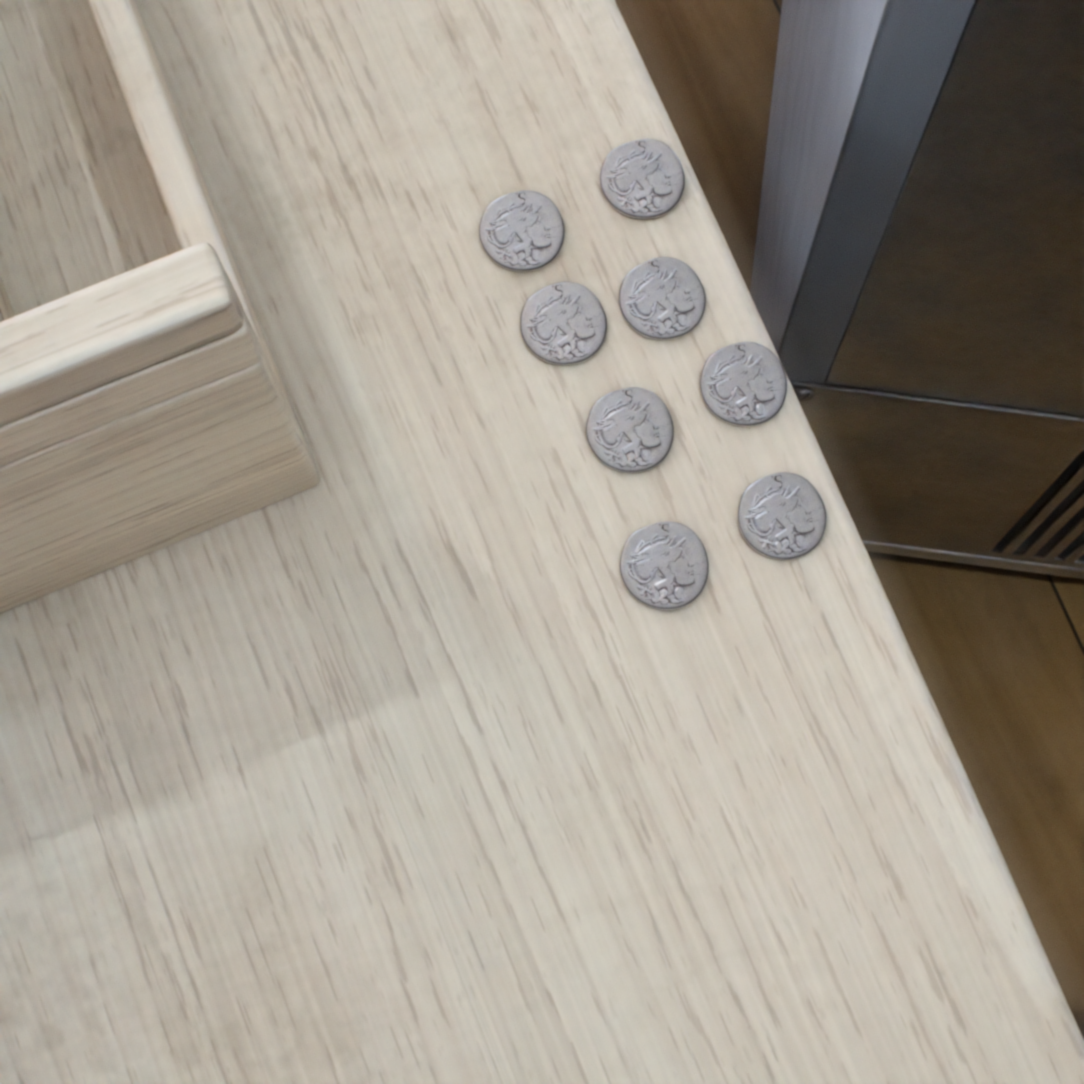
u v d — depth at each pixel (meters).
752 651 0.404
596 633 0.405
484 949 0.391
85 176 0.423
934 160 0.528
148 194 0.422
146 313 0.304
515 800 0.398
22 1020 0.390
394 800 0.398
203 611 0.407
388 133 0.430
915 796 0.396
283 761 0.400
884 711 0.400
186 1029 0.389
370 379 0.418
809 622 0.405
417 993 0.390
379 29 0.436
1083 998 0.920
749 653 0.403
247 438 0.366
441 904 0.393
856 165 0.538
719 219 1.010
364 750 0.401
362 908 0.394
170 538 0.405
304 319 0.421
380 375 0.418
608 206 0.426
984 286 0.610
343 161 0.429
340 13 0.437
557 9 0.436
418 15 0.436
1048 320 0.630
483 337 0.419
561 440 0.414
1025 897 0.931
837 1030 0.387
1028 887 0.932
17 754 0.402
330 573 0.409
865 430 0.766
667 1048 0.386
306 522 0.411
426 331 0.420
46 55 0.430
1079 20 0.445
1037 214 0.552
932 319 0.644
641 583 0.405
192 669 0.405
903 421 0.748
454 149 0.429
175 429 0.346
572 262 0.423
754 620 0.405
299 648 0.405
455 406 0.416
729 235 1.008
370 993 0.390
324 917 0.393
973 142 0.514
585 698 0.402
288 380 0.418
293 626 0.406
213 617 0.407
